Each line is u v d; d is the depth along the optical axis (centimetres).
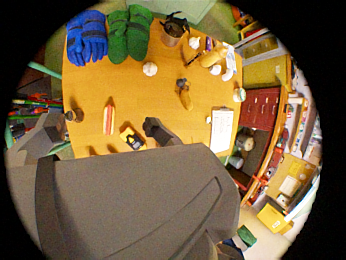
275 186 94.2
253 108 100.5
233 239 87.8
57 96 63.5
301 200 39.5
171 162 5.2
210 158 8.3
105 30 16.2
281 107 57.8
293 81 44.0
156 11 49.0
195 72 34.7
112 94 30.4
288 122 72.0
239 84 42.5
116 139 37.8
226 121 49.7
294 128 63.9
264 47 50.1
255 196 126.5
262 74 73.5
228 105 46.3
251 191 110.5
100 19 12.0
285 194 73.6
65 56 16.7
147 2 34.6
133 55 22.9
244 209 134.8
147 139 41.7
